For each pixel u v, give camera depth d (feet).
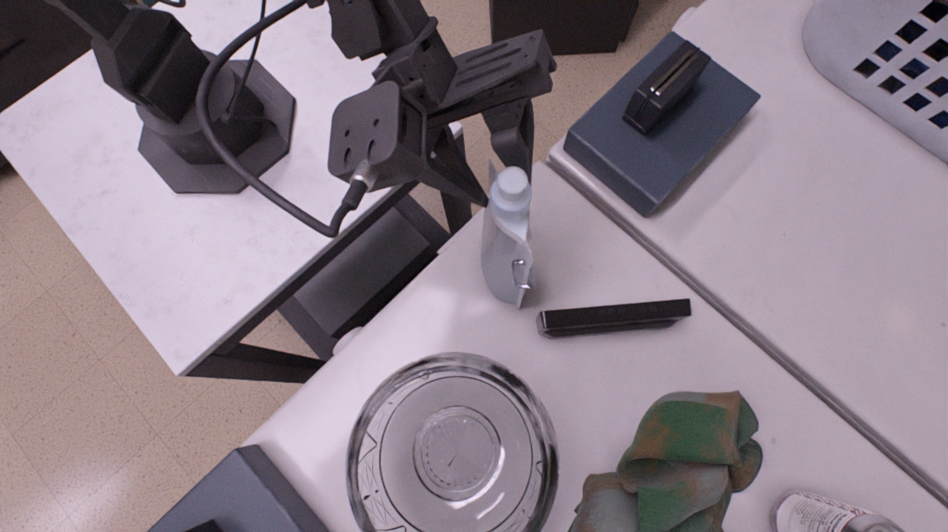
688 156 1.865
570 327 1.694
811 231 1.945
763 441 1.737
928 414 1.751
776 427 1.749
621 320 1.668
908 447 1.723
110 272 2.040
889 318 1.846
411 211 4.456
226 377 2.268
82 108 2.259
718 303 1.934
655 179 1.842
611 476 1.584
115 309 5.000
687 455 1.507
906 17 1.681
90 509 4.492
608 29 5.346
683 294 1.886
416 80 0.933
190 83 1.908
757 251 1.927
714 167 2.029
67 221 2.107
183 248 2.063
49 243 5.210
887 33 1.773
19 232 5.251
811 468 1.710
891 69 1.868
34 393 4.786
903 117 1.989
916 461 1.714
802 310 1.861
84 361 4.862
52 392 4.785
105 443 4.647
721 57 2.173
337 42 0.962
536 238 1.959
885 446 1.788
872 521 1.316
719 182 2.010
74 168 2.175
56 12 4.619
